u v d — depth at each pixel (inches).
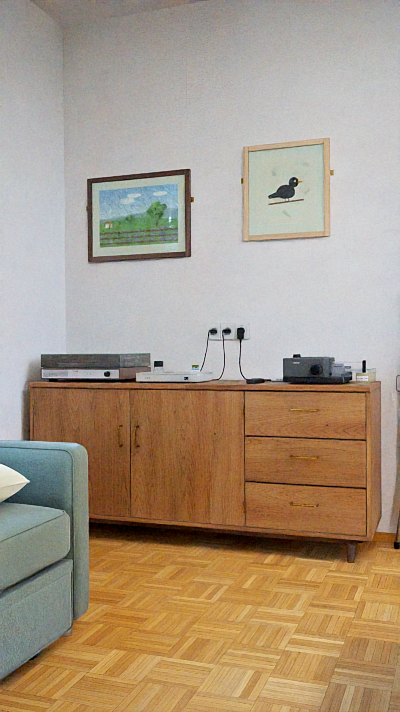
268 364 135.00
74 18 145.22
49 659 79.92
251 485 118.51
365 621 90.42
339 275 130.19
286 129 133.16
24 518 76.61
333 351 130.77
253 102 135.26
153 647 82.94
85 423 129.04
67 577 82.12
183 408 122.47
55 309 146.17
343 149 129.62
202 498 121.52
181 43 140.08
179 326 141.09
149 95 142.58
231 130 136.83
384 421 127.83
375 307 128.08
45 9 141.30
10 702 70.20
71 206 149.01
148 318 143.36
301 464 115.57
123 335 145.32
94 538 131.15
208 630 87.86
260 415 117.81
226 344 137.80
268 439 117.40
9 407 130.93
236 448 119.31
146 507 125.13
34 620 75.47
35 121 139.30
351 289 129.49
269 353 134.90
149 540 129.53
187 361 140.62
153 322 143.00
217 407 120.36
